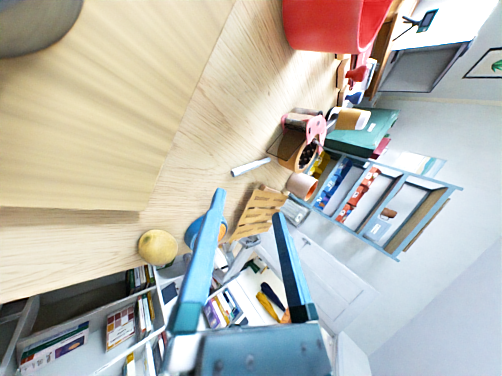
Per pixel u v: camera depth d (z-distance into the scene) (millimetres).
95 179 95
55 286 118
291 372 54
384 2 125
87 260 127
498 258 979
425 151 1421
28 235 91
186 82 105
